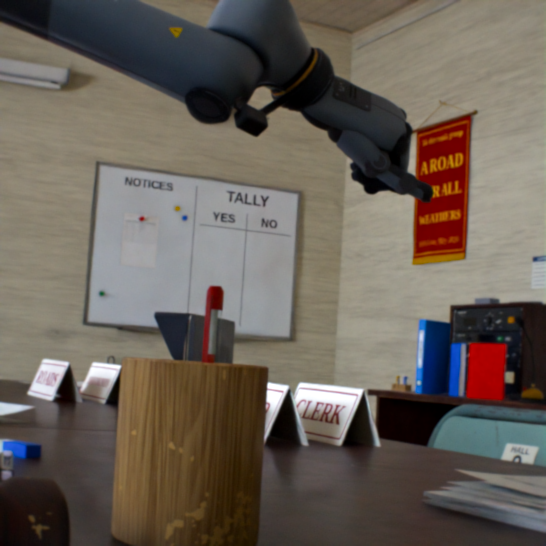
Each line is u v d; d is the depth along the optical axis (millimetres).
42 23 820
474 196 4907
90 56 835
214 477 506
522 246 4533
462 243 4949
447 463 1070
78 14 811
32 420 1292
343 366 5929
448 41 5230
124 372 530
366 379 5676
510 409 1572
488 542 577
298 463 987
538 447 1477
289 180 5948
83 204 5363
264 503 695
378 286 5658
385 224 5652
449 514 687
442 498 721
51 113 5304
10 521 384
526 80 4604
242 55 823
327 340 6010
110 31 812
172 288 5556
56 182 5300
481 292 4784
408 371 5295
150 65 818
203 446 505
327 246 6043
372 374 5623
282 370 5862
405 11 5644
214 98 815
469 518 671
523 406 3429
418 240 5312
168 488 502
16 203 5194
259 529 585
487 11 4928
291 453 1091
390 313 5515
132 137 5511
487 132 4853
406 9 5636
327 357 6004
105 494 682
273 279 5845
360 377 5739
